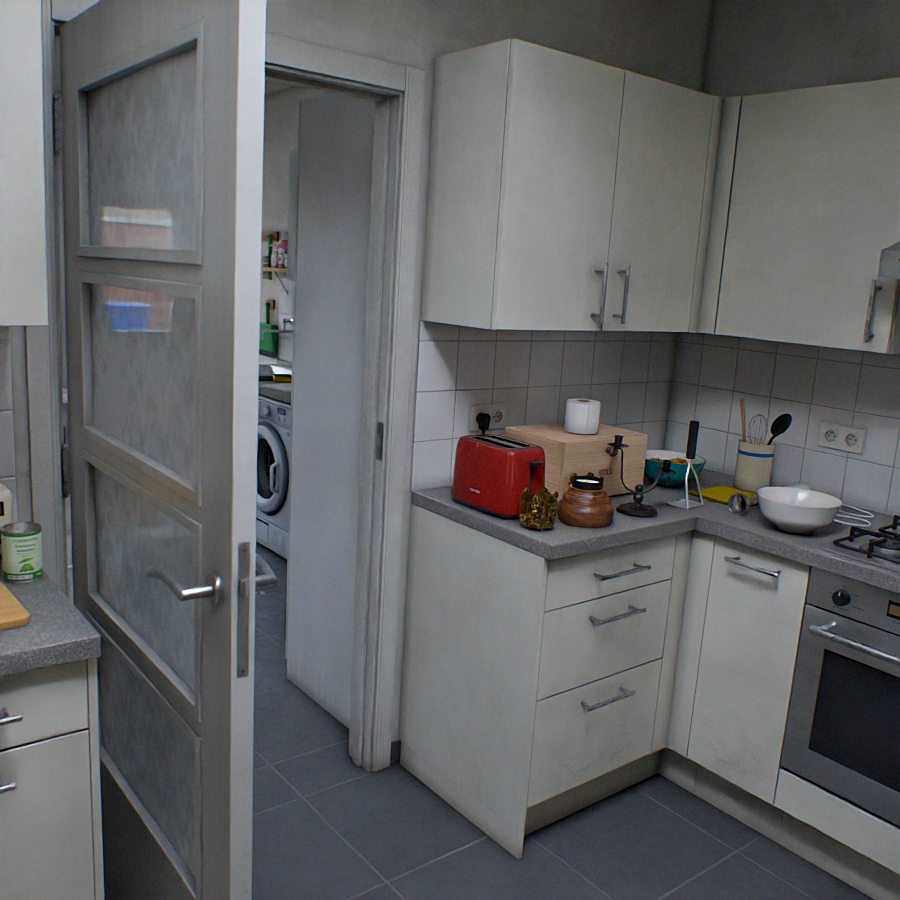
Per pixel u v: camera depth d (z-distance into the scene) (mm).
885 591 2163
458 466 2524
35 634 1508
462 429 2731
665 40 2959
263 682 3329
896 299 2339
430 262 2497
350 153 2740
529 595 2279
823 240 2476
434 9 2384
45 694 1508
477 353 2708
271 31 2118
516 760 2372
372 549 2657
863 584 2206
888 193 2323
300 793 2643
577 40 2719
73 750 1558
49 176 1869
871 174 2354
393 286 2480
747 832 2581
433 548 2593
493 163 2257
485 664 2444
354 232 2757
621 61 2852
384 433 2561
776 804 2452
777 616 2406
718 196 2732
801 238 2528
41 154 1563
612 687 2511
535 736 2342
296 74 2189
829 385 2836
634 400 3213
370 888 2253
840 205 2429
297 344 3101
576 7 2691
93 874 1629
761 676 2460
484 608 2429
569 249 2413
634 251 2576
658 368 3262
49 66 1827
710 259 2774
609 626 2446
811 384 2885
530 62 2202
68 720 1542
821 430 2861
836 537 2428
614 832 2547
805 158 2497
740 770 2538
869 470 2754
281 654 3578
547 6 2621
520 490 2392
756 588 2451
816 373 2868
